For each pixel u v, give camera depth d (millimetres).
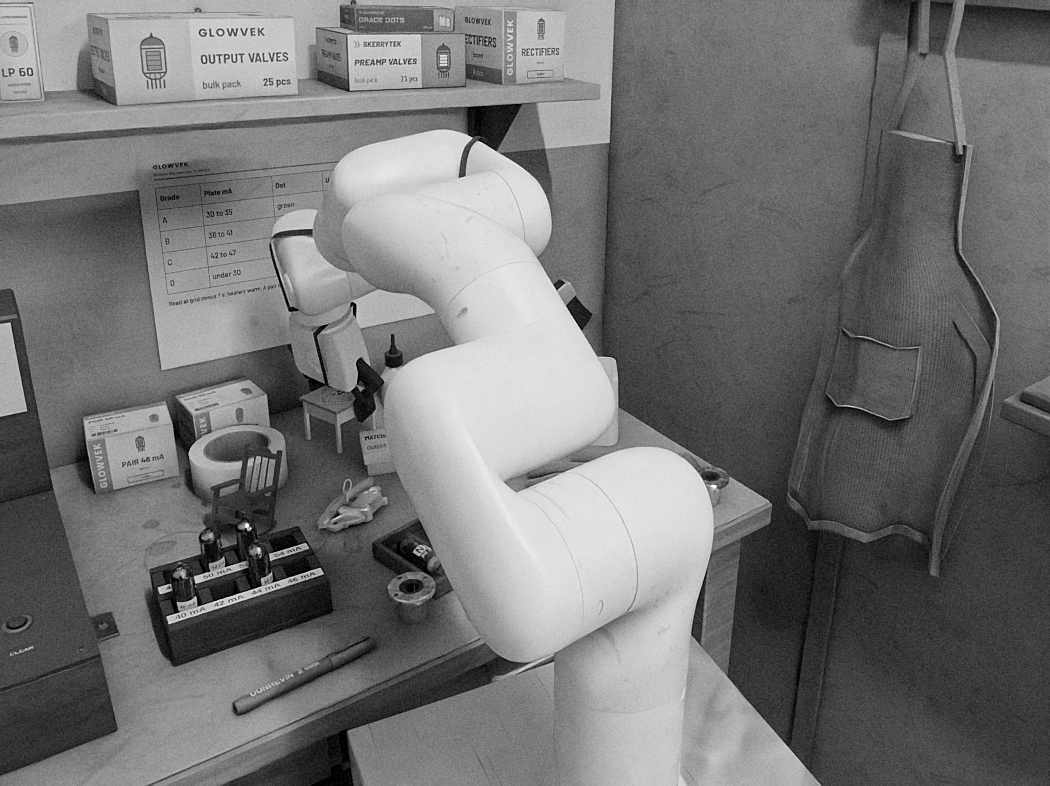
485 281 613
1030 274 991
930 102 1057
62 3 987
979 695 1129
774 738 743
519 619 480
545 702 770
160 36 917
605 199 1595
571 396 577
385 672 813
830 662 1336
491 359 560
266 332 1250
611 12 1497
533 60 1239
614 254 1606
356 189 765
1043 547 1028
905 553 1118
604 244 1621
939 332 1024
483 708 759
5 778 662
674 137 1429
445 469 511
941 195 987
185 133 1114
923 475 1071
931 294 1014
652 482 553
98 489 1053
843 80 1152
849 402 1113
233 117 963
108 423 1073
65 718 687
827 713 1358
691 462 1181
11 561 793
